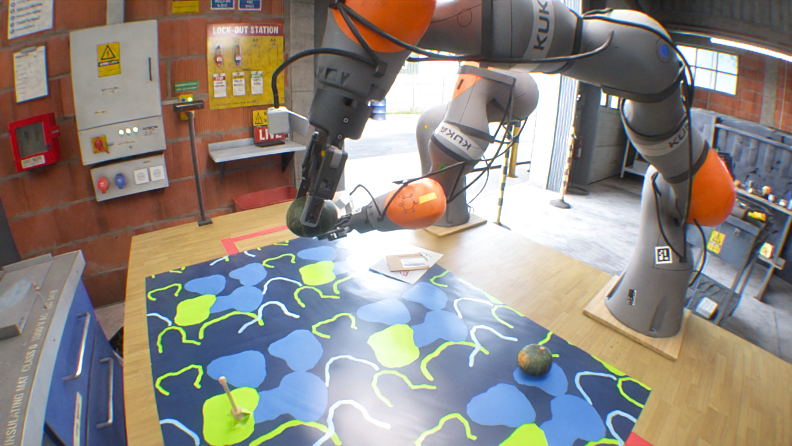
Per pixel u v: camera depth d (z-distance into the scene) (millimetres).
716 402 421
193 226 1224
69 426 389
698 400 442
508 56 381
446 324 743
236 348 643
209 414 481
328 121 381
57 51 1142
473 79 736
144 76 1414
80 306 660
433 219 825
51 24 1054
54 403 372
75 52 1131
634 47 347
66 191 1434
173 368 565
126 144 1480
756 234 1053
